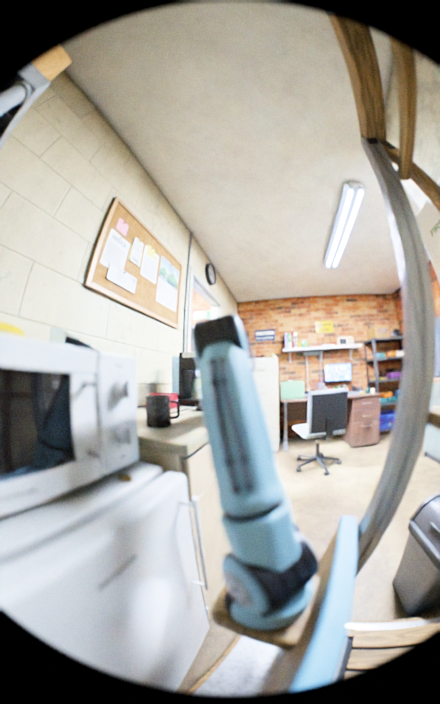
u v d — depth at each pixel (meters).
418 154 0.360
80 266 0.607
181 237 1.485
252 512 0.188
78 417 0.248
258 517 0.187
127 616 0.083
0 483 0.093
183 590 0.224
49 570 0.056
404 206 0.239
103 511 0.200
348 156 0.764
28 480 0.134
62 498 0.181
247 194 1.229
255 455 0.233
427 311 0.222
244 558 0.159
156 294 1.135
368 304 2.907
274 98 0.473
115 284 0.798
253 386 0.305
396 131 0.388
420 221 0.467
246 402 0.277
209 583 0.365
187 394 1.071
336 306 3.061
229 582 0.152
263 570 0.144
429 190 0.208
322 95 0.399
